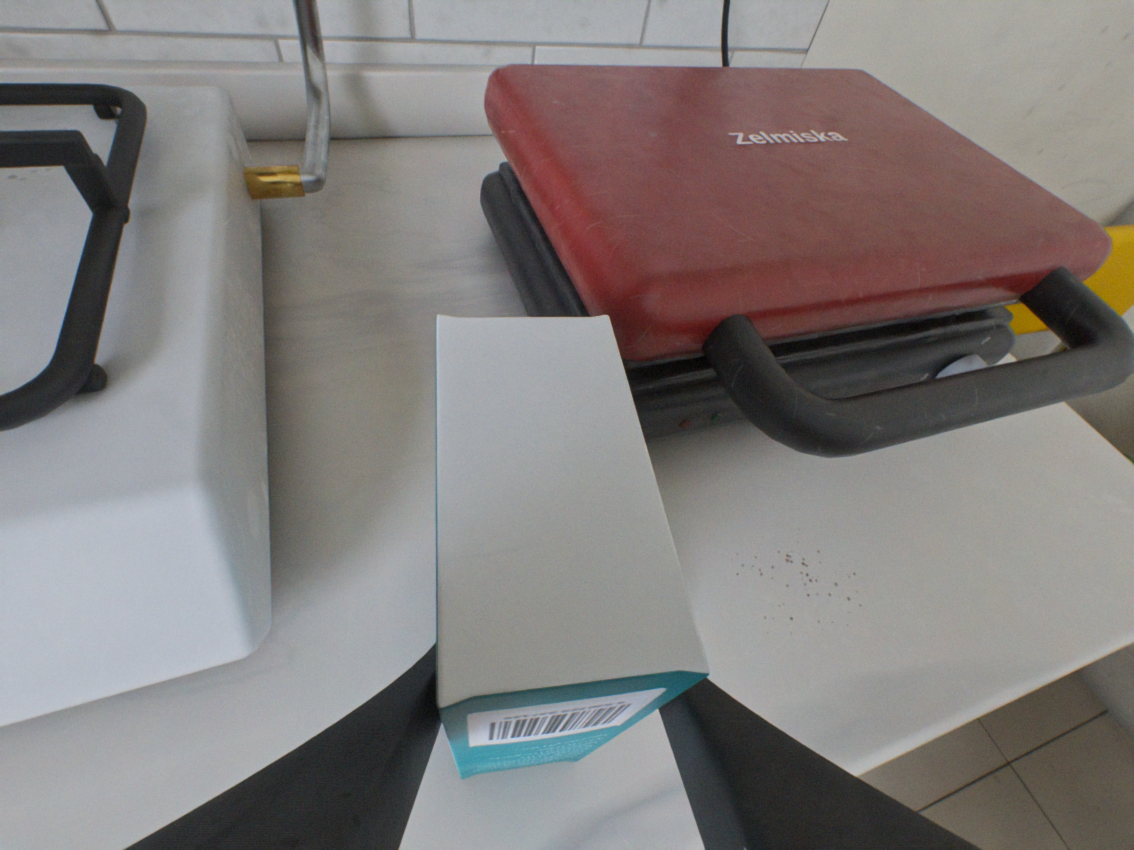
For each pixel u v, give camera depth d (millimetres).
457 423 105
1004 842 977
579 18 445
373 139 445
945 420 198
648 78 310
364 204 387
